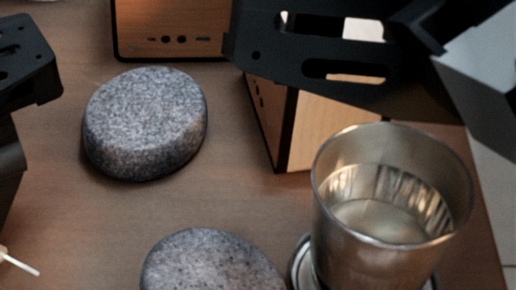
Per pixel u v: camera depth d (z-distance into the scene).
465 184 0.413
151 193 0.524
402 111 0.317
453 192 0.426
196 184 0.527
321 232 0.420
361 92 0.315
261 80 0.534
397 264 0.402
